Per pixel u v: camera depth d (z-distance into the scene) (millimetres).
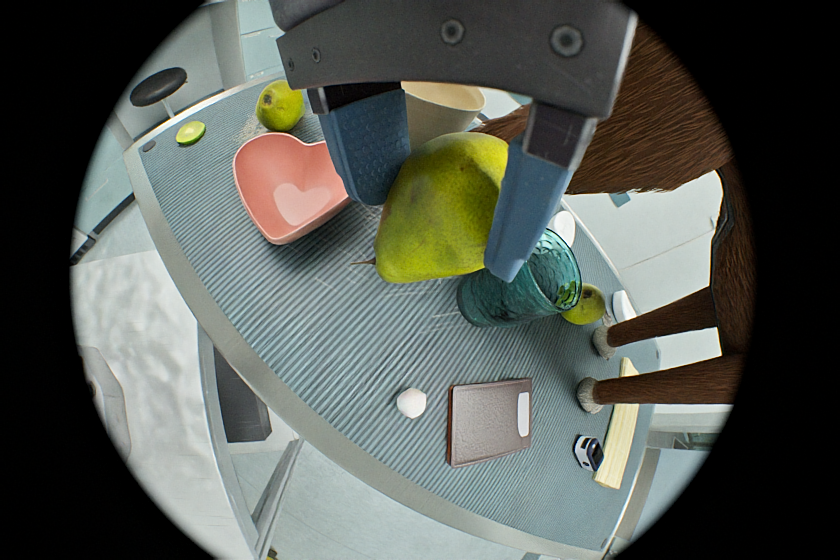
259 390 164
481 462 188
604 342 286
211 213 191
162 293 232
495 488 190
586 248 396
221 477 184
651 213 1091
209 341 273
